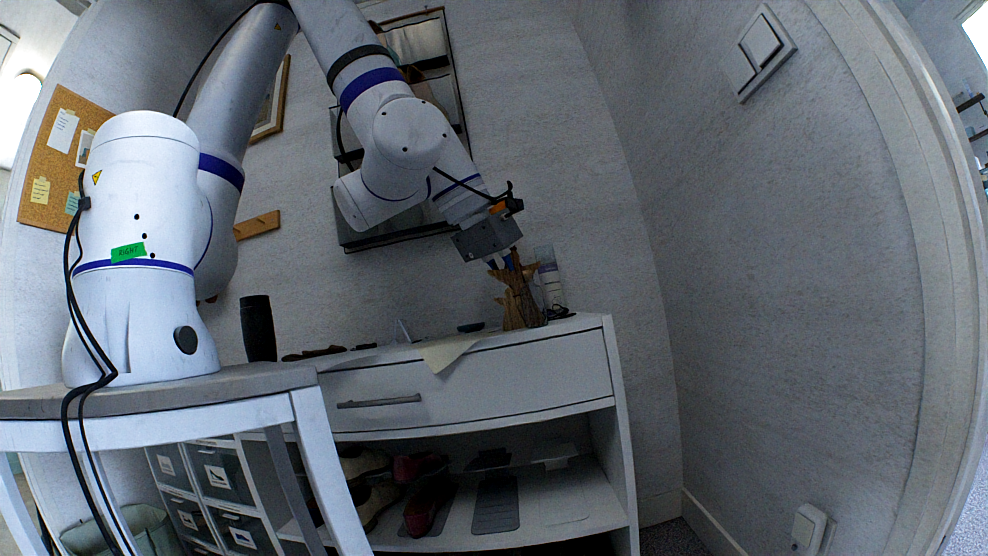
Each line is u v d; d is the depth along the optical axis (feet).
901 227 0.601
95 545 0.799
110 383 0.498
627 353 2.955
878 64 0.470
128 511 1.463
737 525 1.695
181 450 1.949
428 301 3.116
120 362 0.566
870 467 0.679
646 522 2.707
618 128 3.100
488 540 1.747
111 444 0.370
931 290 0.473
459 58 3.377
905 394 0.576
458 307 3.093
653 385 2.906
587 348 1.799
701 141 1.808
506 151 3.218
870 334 0.791
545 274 2.829
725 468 1.973
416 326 3.099
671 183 2.358
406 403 1.827
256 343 2.134
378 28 3.261
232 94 1.359
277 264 3.259
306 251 3.249
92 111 1.756
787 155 1.130
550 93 3.261
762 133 1.252
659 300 2.984
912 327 0.575
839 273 0.954
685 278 2.453
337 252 3.223
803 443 1.167
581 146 3.179
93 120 1.806
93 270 0.553
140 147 0.680
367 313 3.141
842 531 0.713
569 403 1.774
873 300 0.773
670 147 2.221
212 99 1.287
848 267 0.898
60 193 1.483
